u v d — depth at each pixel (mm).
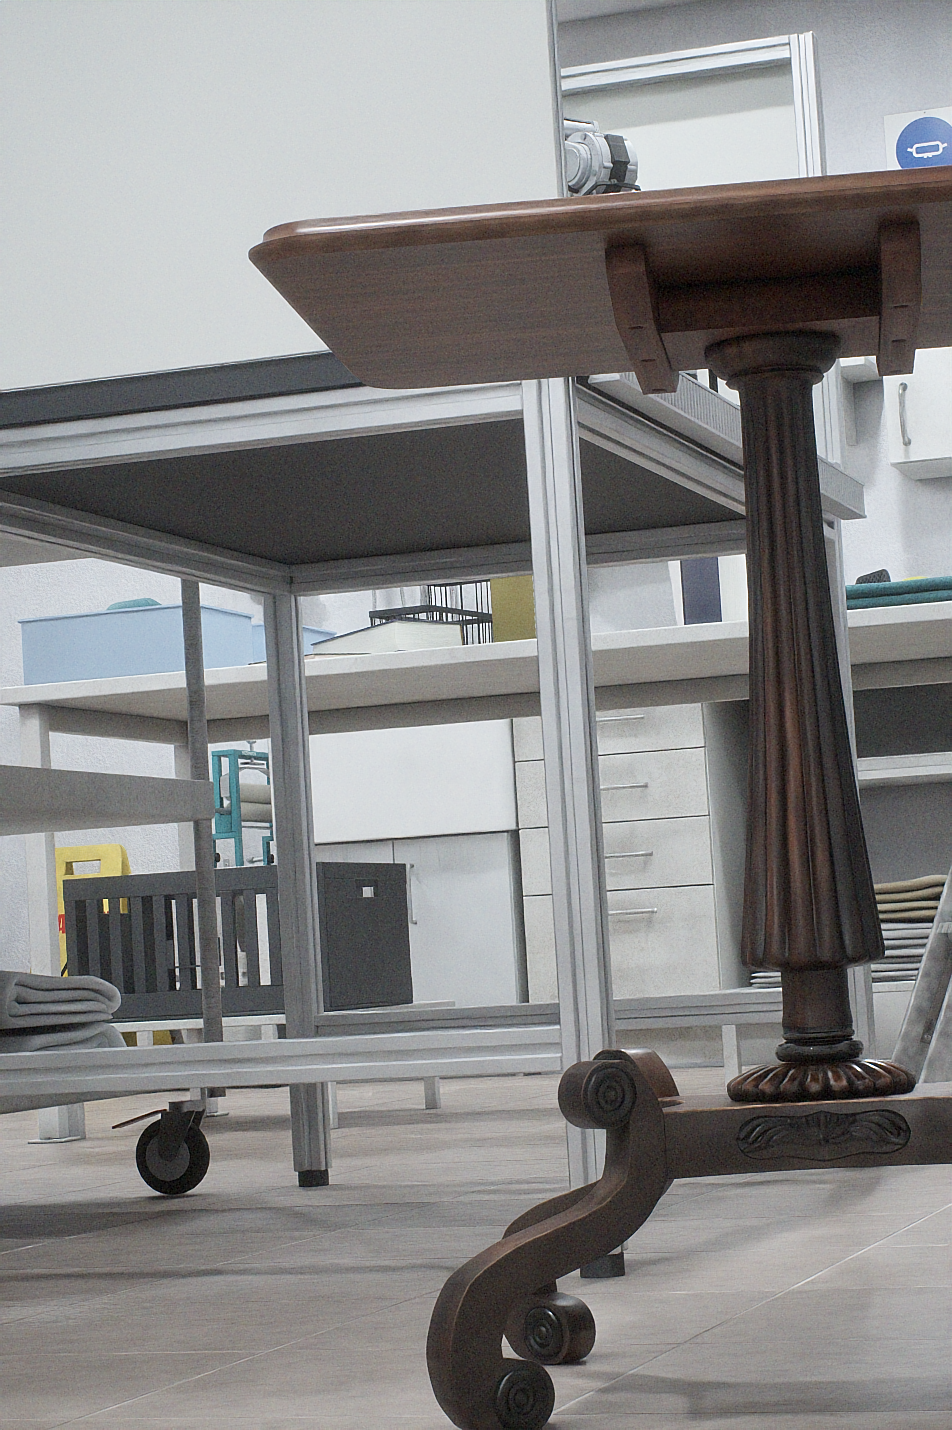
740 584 5293
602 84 4046
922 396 7262
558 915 2779
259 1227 3490
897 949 5159
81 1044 3991
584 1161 2761
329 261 1904
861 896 2032
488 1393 1876
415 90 2846
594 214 1855
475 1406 1870
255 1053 2861
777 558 2048
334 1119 5429
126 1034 8054
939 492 7543
